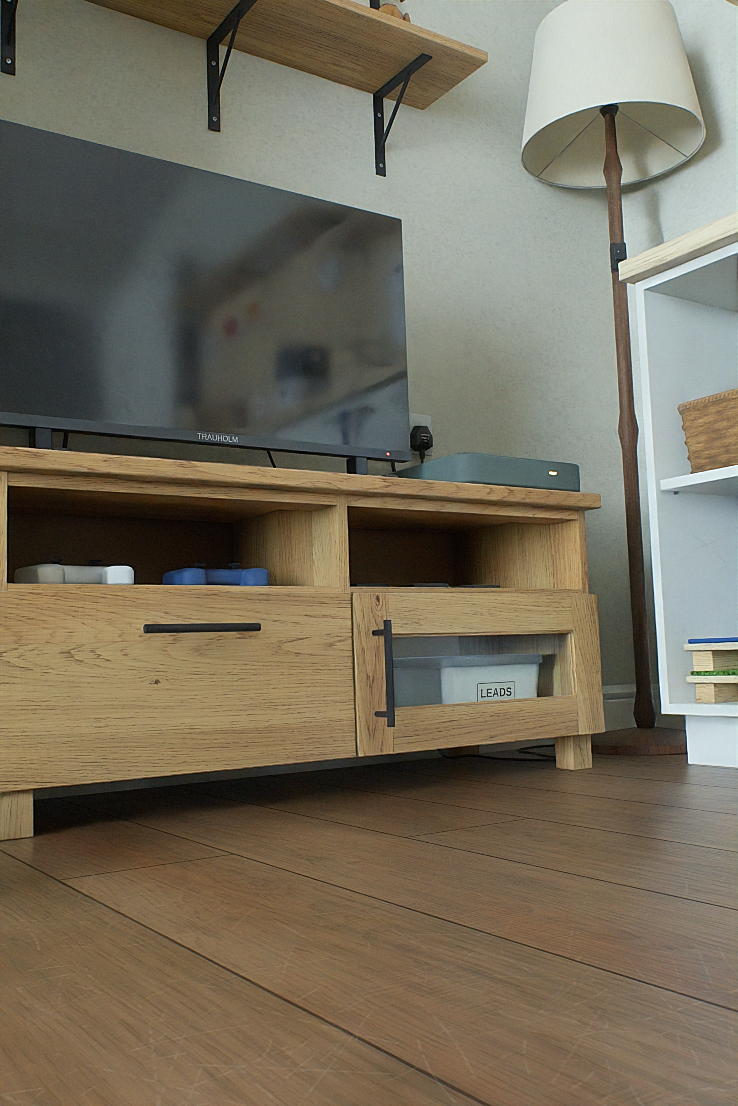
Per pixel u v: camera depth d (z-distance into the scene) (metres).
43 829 1.347
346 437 1.709
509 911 0.845
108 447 1.792
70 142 1.497
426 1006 0.625
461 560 2.129
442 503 1.690
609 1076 0.514
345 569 1.574
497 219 2.357
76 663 1.313
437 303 2.234
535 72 2.230
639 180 2.420
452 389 2.232
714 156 2.318
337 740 1.512
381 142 2.179
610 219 2.234
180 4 1.872
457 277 2.273
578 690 1.788
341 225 1.748
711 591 1.901
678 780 1.617
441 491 1.651
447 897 0.900
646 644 2.137
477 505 1.731
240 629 1.399
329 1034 0.584
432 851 1.110
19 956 0.762
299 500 1.542
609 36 2.108
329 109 2.128
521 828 1.233
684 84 2.126
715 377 1.972
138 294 1.531
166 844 1.206
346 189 2.131
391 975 0.687
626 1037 0.565
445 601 1.648
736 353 2.015
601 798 1.454
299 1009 0.627
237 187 1.643
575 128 2.436
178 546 1.806
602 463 2.465
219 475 1.437
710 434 1.797
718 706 1.722
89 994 0.669
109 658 1.337
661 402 1.878
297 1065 0.542
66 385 1.457
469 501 1.712
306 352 1.683
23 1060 0.561
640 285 1.888
